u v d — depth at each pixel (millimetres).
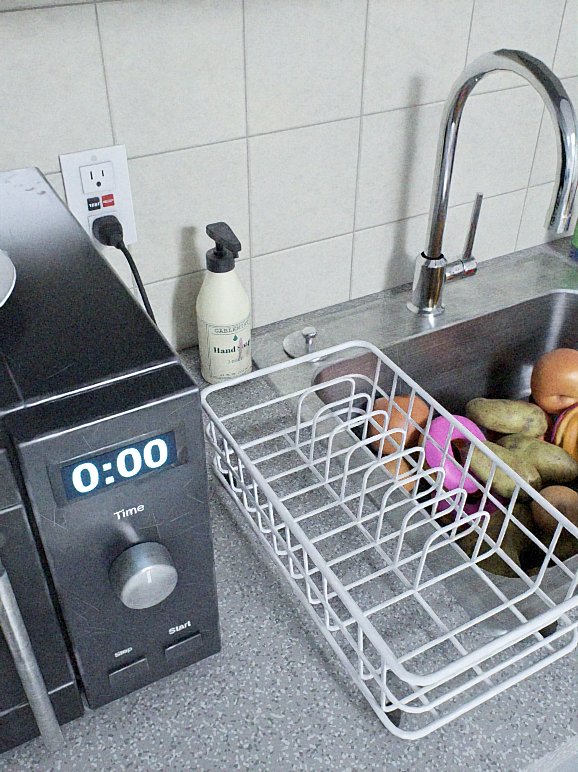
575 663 635
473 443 691
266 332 1021
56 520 459
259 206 930
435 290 1028
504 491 920
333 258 1033
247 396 912
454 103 881
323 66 870
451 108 887
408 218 1062
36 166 774
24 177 698
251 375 764
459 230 1121
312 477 805
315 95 885
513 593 687
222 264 839
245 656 638
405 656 612
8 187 681
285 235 973
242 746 578
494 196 1121
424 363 1048
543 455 943
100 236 816
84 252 586
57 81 740
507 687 594
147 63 772
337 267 1045
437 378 1077
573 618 669
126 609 536
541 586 693
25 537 455
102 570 503
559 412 1045
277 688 615
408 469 986
